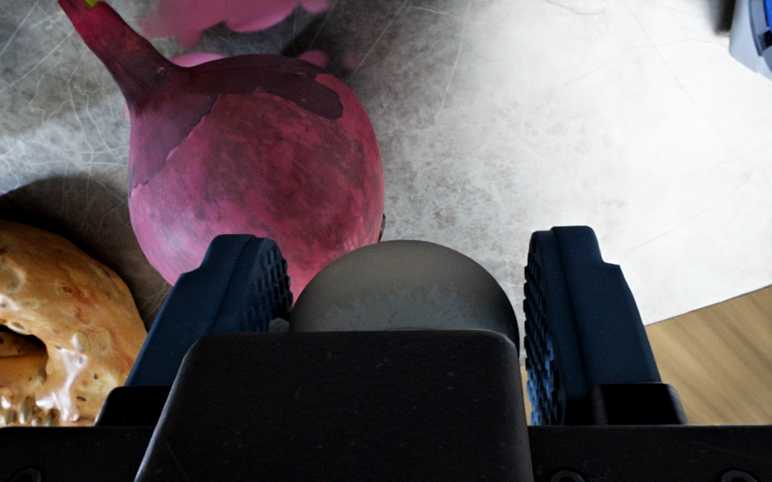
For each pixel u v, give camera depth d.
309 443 0.060
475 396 0.063
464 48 0.226
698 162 0.241
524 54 0.226
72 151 0.251
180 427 0.063
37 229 0.258
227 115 0.180
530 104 0.234
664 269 0.262
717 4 0.215
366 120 0.203
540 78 0.229
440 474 0.057
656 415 0.095
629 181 0.245
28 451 0.090
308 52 0.229
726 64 0.224
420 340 0.069
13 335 0.286
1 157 0.253
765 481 0.080
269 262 0.140
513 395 0.064
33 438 0.092
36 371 0.277
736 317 0.485
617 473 0.082
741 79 0.226
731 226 0.252
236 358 0.069
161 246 0.189
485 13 0.220
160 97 0.190
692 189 0.246
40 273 0.246
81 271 0.254
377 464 0.058
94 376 0.263
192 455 0.060
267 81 0.186
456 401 0.063
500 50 0.226
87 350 0.257
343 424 0.062
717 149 0.238
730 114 0.232
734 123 0.233
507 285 0.269
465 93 0.233
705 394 0.519
